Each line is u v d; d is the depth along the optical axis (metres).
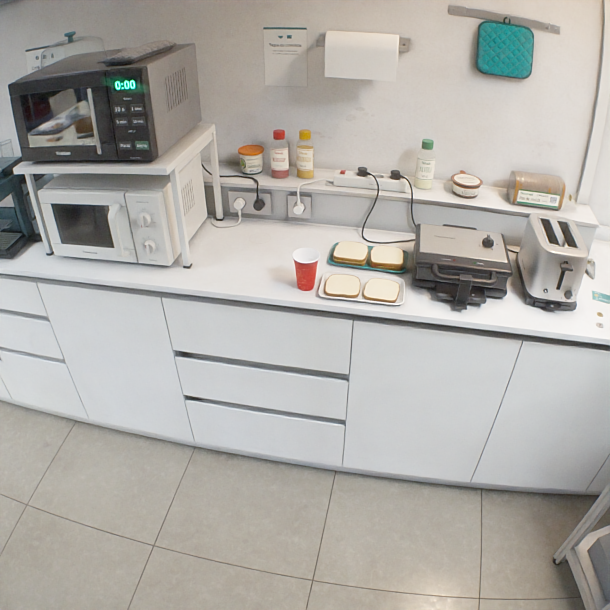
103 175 1.586
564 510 1.838
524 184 1.604
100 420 2.119
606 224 1.743
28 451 2.094
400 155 1.780
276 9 1.536
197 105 1.582
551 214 1.622
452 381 1.576
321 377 1.688
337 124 1.756
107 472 2.033
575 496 1.884
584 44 1.364
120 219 1.527
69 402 2.092
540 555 1.693
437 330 1.469
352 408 1.739
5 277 1.756
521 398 1.563
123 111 1.280
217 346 1.686
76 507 1.888
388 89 1.641
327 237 1.760
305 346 1.607
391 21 1.492
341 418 1.782
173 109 1.419
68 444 2.139
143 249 1.559
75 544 1.754
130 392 1.943
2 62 1.789
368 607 1.592
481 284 1.384
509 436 1.680
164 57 1.302
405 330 1.491
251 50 1.643
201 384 1.821
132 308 1.660
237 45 1.639
